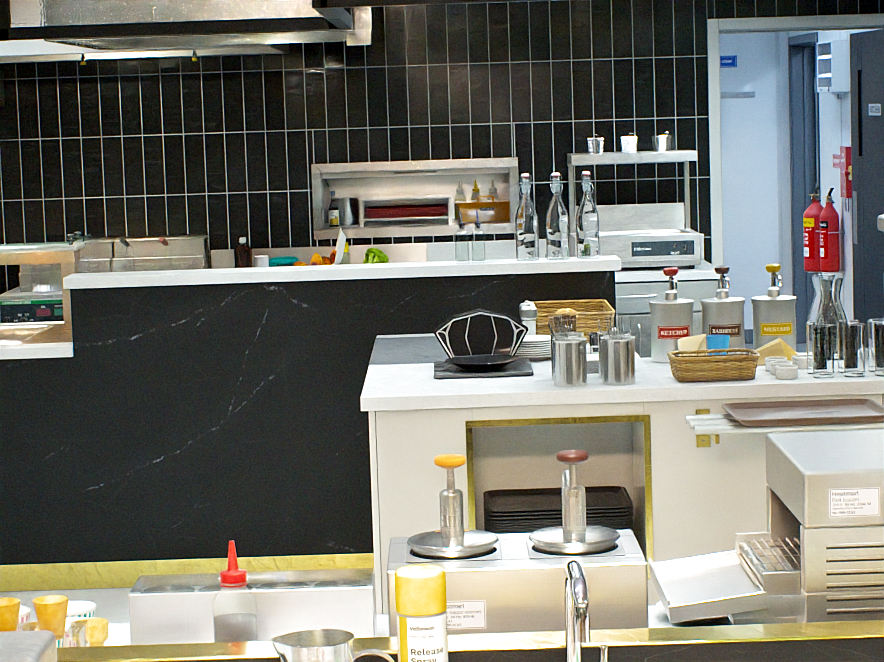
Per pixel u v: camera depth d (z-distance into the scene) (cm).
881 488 287.3
